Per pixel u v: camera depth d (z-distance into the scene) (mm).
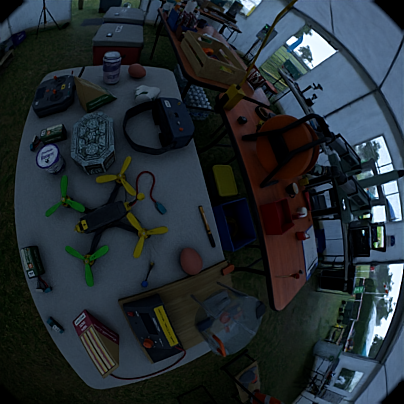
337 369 1353
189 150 475
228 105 589
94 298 269
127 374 231
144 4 1036
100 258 301
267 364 1323
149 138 417
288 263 622
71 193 292
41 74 661
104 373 143
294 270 643
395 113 688
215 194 1306
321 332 2347
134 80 425
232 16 1410
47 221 249
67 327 207
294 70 3662
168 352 296
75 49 862
